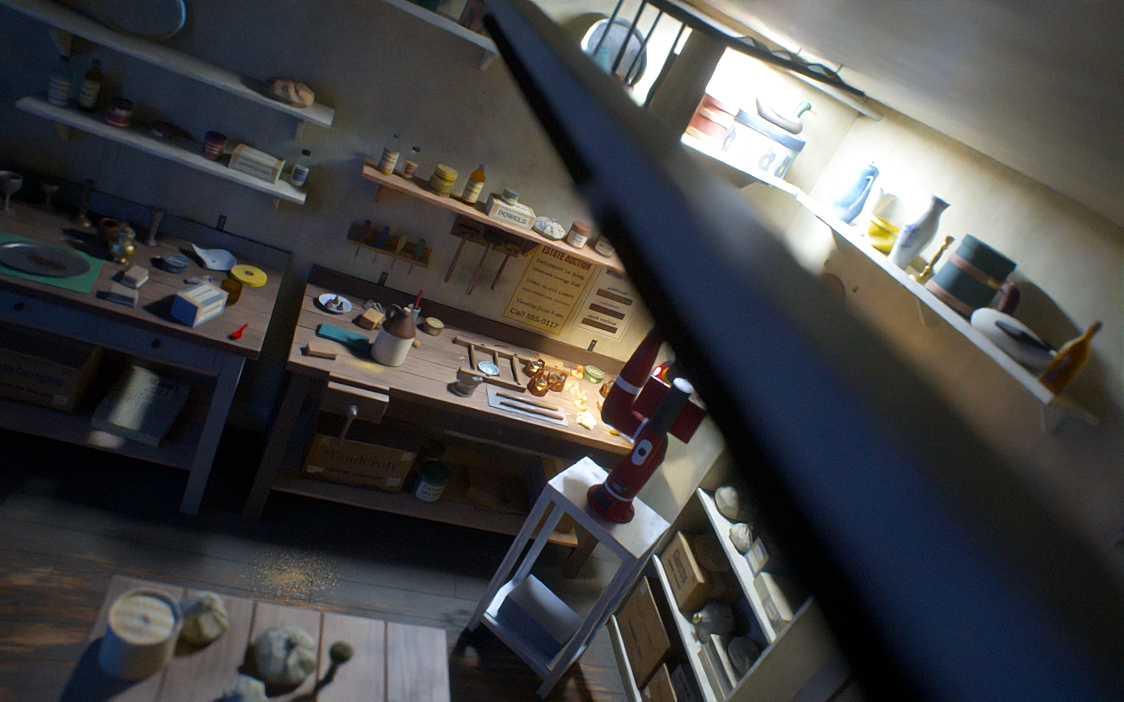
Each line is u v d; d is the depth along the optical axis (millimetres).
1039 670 224
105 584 2597
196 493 3003
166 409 3105
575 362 3856
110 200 2935
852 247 3292
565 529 3749
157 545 2843
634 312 3803
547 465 3829
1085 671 214
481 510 3605
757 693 2744
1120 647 238
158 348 2664
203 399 3340
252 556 3025
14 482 2761
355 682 1896
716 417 437
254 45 2801
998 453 363
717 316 449
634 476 2849
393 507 3359
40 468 2862
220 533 3042
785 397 372
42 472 2852
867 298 3117
